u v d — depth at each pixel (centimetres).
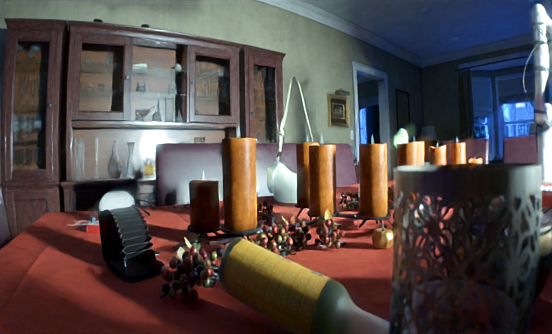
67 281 38.8
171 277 36.0
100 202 49.8
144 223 50.1
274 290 27.3
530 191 10.4
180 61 304.7
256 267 29.4
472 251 11.3
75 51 219.6
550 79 403.2
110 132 266.6
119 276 42.9
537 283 19.8
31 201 197.7
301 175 86.5
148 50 289.1
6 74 183.7
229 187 59.3
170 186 131.5
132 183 239.0
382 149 67.7
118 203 52.8
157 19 297.3
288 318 26.0
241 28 359.0
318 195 73.5
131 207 52.6
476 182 11.2
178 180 133.9
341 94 465.6
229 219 59.3
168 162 133.5
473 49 520.0
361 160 70.4
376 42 528.8
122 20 275.0
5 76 183.2
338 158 190.6
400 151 84.7
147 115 288.8
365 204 69.1
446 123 594.4
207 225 65.6
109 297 35.7
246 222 59.0
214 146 148.7
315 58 432.8
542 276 19.6
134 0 281.9
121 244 44.0
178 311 33.7
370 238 62.1
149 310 33.4
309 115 422.7
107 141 264.7
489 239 10.8
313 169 74.5
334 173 74.1
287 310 26.1
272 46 386.5
